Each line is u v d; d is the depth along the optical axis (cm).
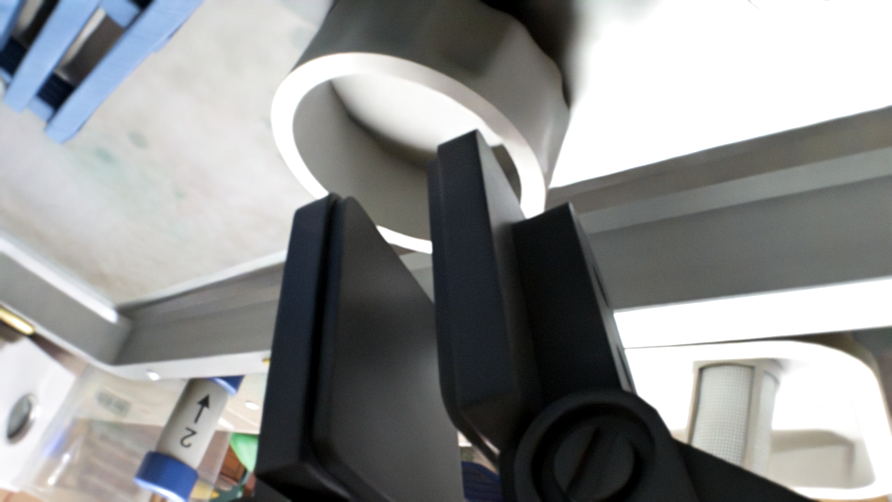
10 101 13.9
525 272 7.0
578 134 12.0
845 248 9.6
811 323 10.3
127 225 21.3
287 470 5.6
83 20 10.9
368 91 12.0
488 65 9.2
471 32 9.4
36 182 20.6
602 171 12.7
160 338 26.4
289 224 18.0
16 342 34.9
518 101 9.6
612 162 12.4
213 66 13.2
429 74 8.9
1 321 36.6
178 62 13.4
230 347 21.4
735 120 10.6
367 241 8.2
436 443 8.0
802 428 18.9
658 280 11.6
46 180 20.2
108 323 29.5
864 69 9.0
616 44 10.1
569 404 5.1
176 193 18.4
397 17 9.3
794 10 8.4
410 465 7.1
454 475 8.2
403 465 6.9
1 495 345.1
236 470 414.0
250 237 19.3
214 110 14.5
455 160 7.4
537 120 9.8
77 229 23.0
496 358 5.3
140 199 19.4
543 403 5.8
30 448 39.4
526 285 6.8
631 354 14.3
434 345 9.2
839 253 9.6
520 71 9.7
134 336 29.0
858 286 9.2
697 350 13.3
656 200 12.5
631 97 10.9
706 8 9.0
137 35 10.8
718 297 10.6
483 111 9.2
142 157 17.2
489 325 5.6
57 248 25.4
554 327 6.3
